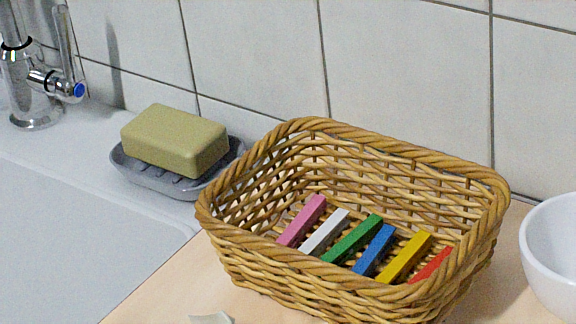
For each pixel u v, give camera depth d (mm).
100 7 1074
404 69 885
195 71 1039
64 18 1016
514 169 871
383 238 832
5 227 1142
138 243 1013
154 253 1005
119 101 1135
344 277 728
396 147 837
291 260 751
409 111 905
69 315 1148
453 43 842
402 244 842
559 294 727
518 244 837
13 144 1098
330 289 759
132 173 998
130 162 1037
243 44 981
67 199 1049
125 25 1066
